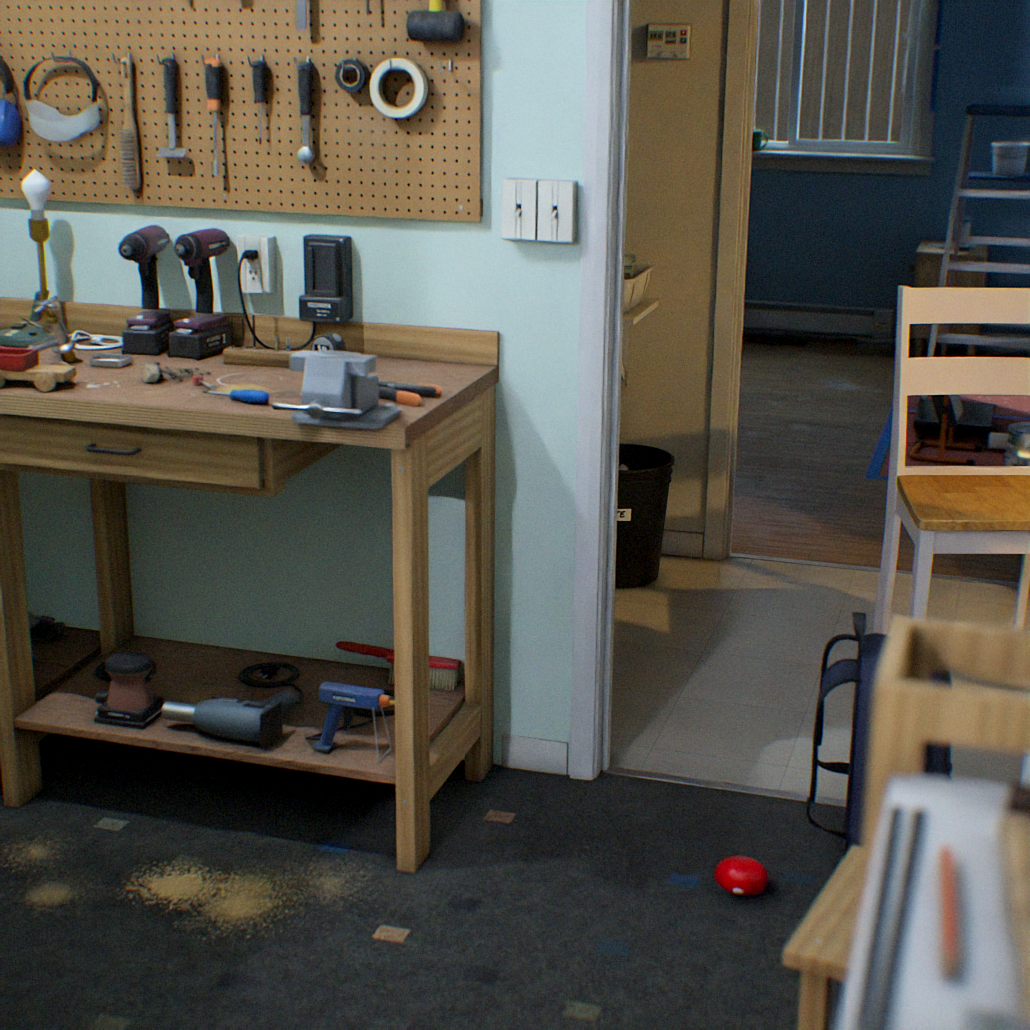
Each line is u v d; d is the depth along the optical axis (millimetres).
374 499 3608
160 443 3118
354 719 3444
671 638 4437
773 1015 2804
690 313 4873
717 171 4734
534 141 3283
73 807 3491
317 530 3670
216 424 3040
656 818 3469
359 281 3475
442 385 3248
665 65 4693
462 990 2866
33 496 3864
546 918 3091
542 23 3213
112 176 3548
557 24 3205
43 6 3484
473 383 3281
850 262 8145
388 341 3476
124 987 2864
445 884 3205
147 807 3494
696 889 3196
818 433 6523
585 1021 2783
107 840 3357
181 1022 2769
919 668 1551
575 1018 2791
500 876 3236
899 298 4100
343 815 3468
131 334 3475
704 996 2856
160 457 3126
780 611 4639
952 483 4127
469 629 3521
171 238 3573
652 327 4918
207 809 3488
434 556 3605
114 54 3467
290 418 2992
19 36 3519
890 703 1402
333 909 3114
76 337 3588
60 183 3589
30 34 3510
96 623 3913
